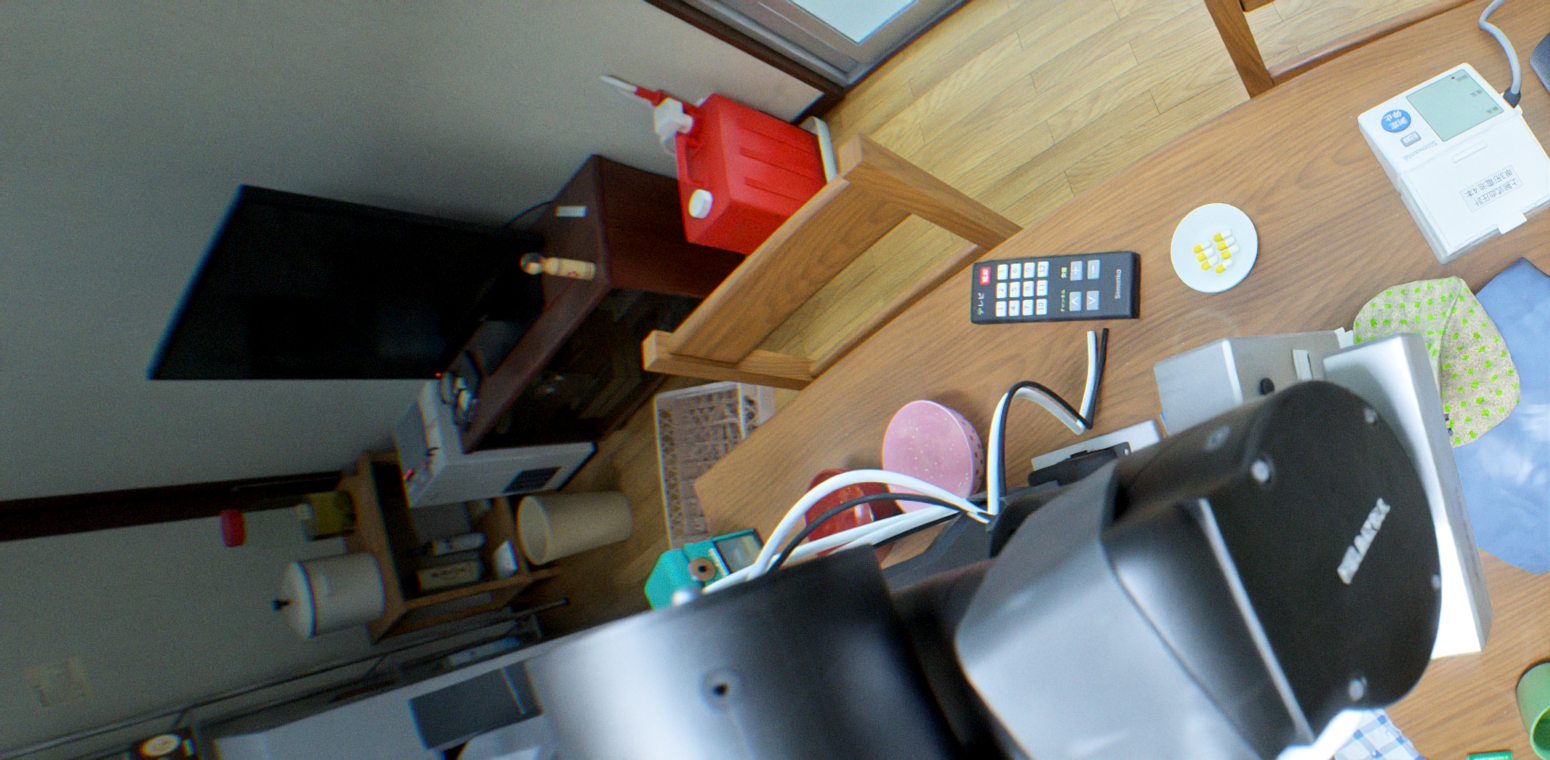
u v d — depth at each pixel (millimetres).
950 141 1216
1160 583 64
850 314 1200
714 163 868
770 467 502
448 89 477
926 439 483
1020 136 1219
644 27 681
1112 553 63
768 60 952
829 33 1042
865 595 71
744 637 50
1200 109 1226
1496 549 477
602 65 668
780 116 1113
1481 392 433
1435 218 460
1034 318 492
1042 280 492
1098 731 58
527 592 1139
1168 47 1229
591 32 609
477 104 529
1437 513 151
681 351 397
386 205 497
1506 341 460
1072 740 57
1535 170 462
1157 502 85
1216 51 1230
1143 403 512
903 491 454
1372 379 154
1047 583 61
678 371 406
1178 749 61
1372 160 521
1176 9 1232
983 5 1227
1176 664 62
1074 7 1229
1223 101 1227
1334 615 85
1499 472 449
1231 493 76
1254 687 67
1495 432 448
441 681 586
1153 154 518
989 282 490
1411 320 481
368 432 721
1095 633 60
